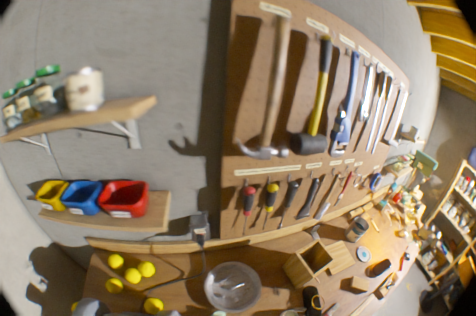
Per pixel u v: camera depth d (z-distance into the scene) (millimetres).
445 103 660
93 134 301
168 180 422
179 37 256
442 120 771
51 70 128
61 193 264
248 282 506
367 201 912
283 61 261
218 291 464
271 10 238
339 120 365
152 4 199
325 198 568
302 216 551
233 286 488
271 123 320
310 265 549
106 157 340
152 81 289
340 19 259
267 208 466
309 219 699
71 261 539
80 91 164
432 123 942
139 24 216
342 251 591
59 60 176
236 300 426
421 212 789
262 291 468
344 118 357
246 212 448
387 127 529
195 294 441
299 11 244
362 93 396
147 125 334
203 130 375
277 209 570
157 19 222
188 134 371
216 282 499
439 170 867
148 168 389
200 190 466
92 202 284
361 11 260
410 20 250
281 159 445
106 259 470
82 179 346
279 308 395
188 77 305
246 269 546
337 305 348
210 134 384
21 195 261
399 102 474
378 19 273
